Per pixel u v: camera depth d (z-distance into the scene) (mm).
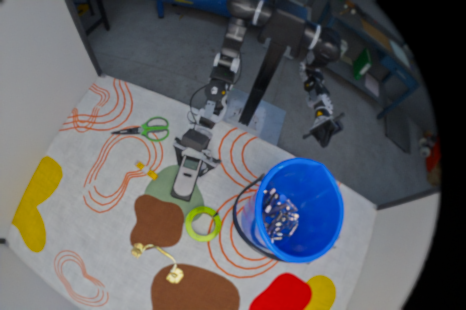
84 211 758
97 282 685
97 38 2068
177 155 773
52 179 789
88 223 746
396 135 1687
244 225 702
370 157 1701
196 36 2054
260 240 577
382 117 1767
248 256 722
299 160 540
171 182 793
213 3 1675
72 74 762
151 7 2238
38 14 440
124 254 719
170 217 759
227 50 672
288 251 603
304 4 1518
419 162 1710
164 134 845
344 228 744
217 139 842
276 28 549
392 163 1691
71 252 712
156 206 769
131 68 1915
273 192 737
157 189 785
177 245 732
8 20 353
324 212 580
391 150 1736
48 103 716
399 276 448
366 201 775
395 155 1720
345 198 780
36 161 786
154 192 782
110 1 2328
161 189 786
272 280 695
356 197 781
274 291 683
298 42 555
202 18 2160
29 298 492
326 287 677
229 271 707
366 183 1624
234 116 1179
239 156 824
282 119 1242
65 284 675
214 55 1970
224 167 811
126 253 720
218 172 805
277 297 675
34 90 614
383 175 1650
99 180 791
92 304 659
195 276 702
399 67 1137
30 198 764
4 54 414
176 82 1863
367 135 1771
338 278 685
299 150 1699
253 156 825
